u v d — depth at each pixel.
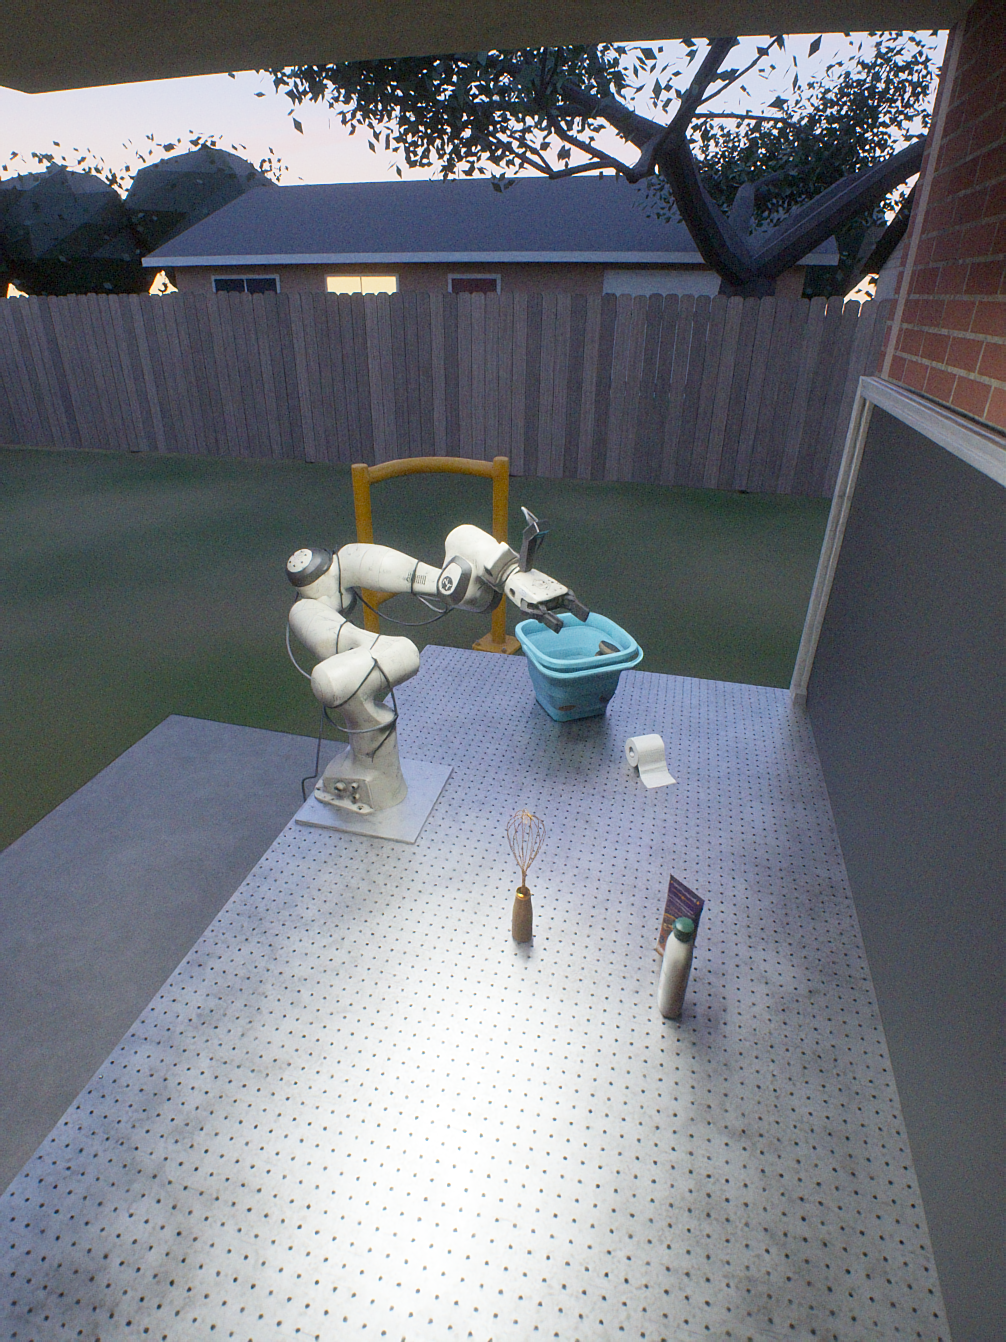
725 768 1.818
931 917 1.043
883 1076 1.093
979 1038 0.853
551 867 1.502
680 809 1.673
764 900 1.421
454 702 2.100
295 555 1.674
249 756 3.108
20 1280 0.844
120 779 2.951
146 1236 0.893
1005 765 0.886
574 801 1.697
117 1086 1.070
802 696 2.094
